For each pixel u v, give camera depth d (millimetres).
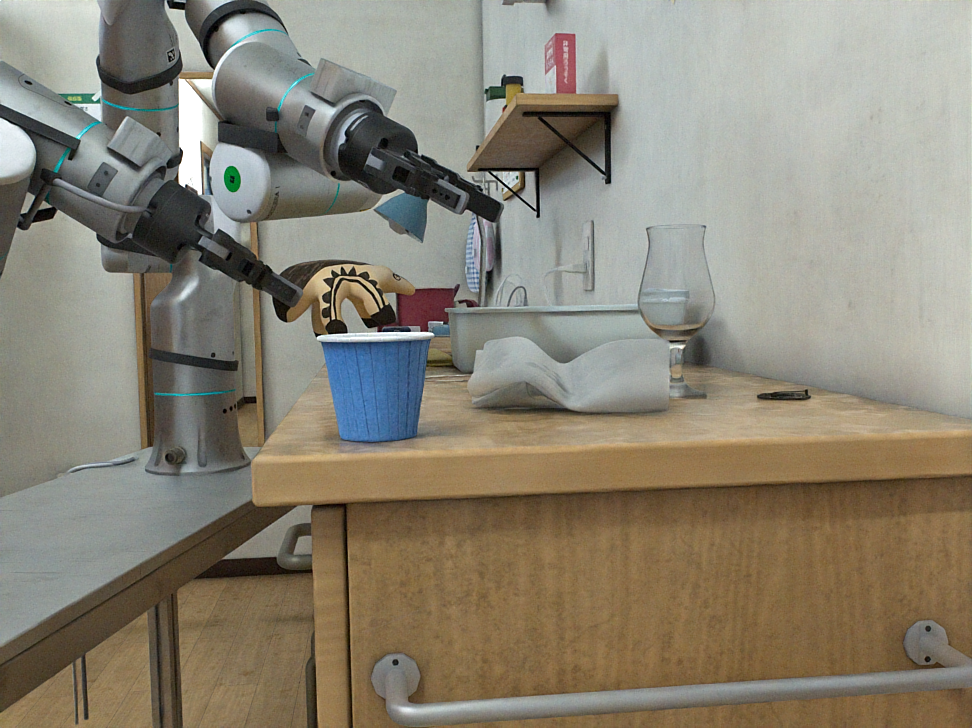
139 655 2674
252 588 3273
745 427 628
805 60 887
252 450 1637
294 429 657
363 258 3396
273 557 3427
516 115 1627
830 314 852
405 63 3364
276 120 998
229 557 3416
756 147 1006
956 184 663
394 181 902
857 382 807
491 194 3249
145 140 916
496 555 576
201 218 957
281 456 548
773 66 958
